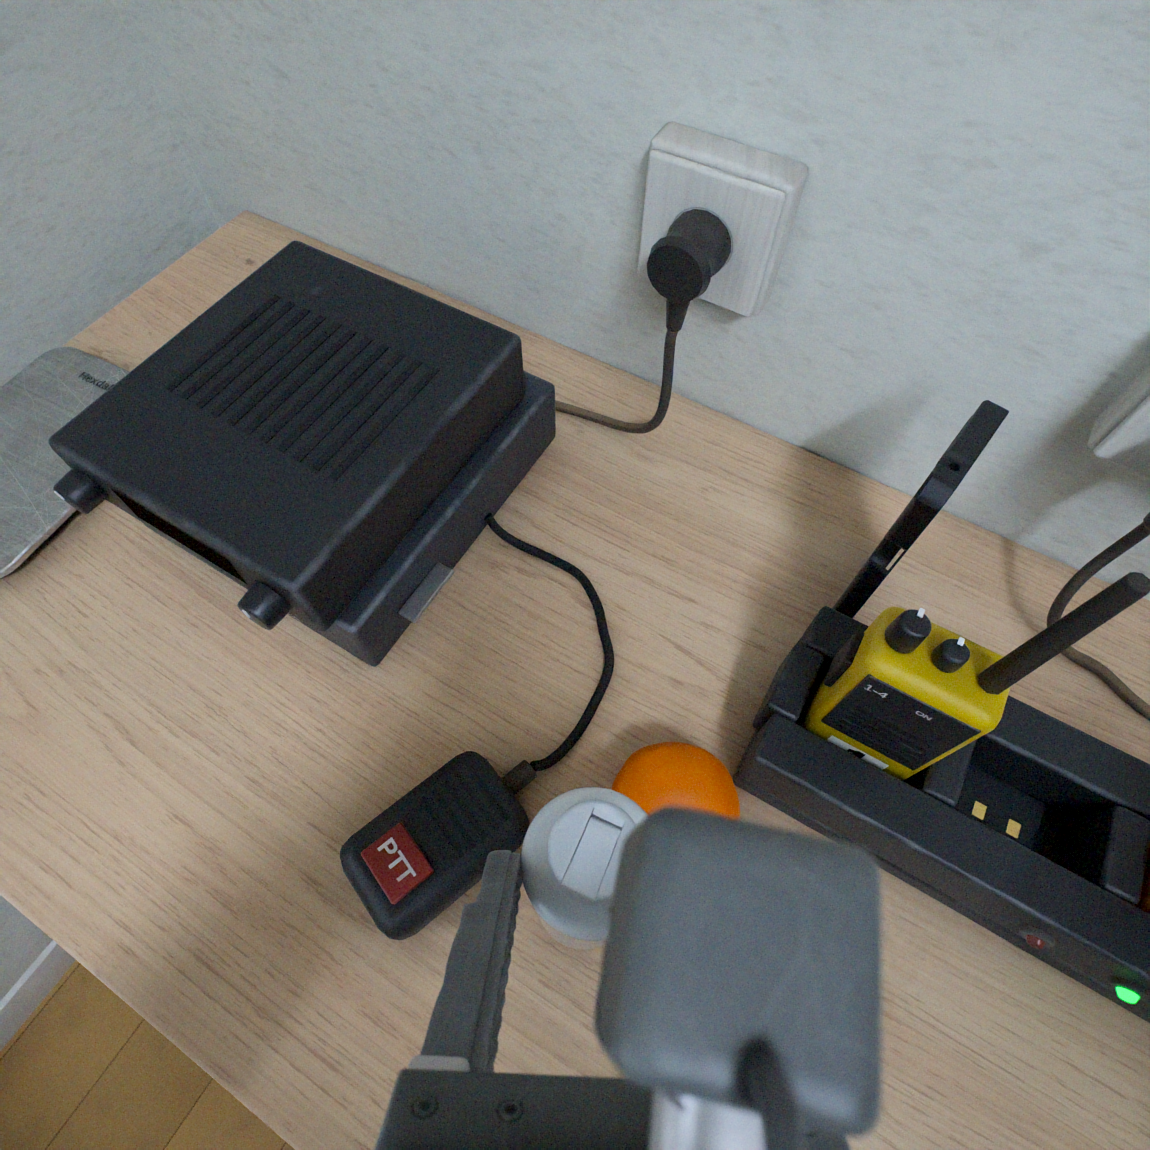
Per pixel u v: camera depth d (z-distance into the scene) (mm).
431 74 439
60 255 586
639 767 354
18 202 543
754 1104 58
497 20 390
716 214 375
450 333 409
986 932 357
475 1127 119
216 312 418
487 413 415
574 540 472
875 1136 317
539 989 344
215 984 344
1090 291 338
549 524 478
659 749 359
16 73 507
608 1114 122
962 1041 334
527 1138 117
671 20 344
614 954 71
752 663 429
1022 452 423
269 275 434
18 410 503
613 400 533
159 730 407
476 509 440
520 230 499
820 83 331
